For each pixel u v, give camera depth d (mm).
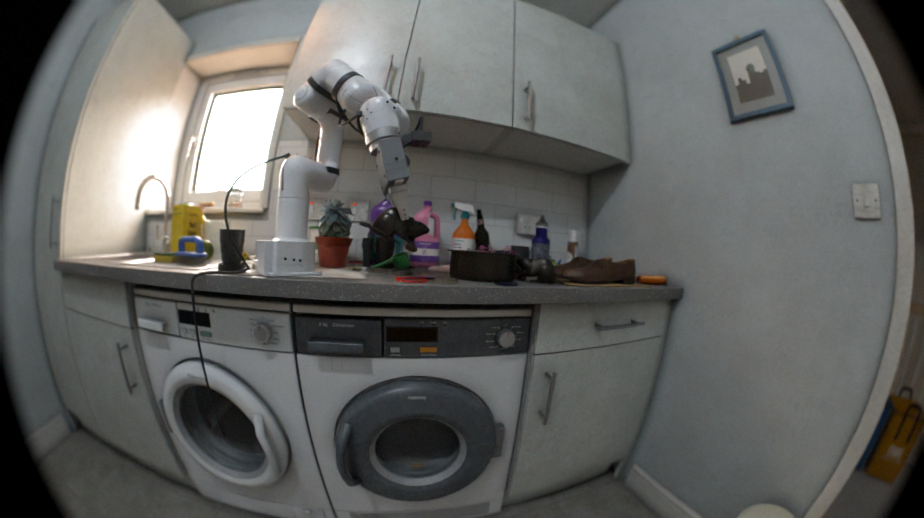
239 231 470
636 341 778
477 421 623
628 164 1037
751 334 510
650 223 941
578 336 701
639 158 976
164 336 404
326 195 995
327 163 609
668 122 799
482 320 646
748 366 500
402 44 719
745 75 427
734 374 542
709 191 669
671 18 626
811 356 308
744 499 345
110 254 434
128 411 307
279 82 1017
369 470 553
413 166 1085
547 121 891
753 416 438
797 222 376
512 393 695
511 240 1236
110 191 410
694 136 696
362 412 542
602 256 1229
